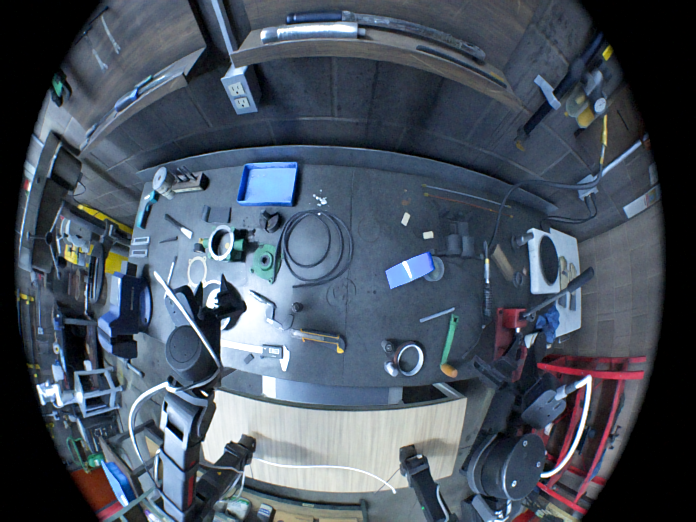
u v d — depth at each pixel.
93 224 0.487
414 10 0.197
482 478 0.109
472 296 0.605
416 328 0.589
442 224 0.620
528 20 0.098
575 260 0.698
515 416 0.146
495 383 0.199
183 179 0.622
